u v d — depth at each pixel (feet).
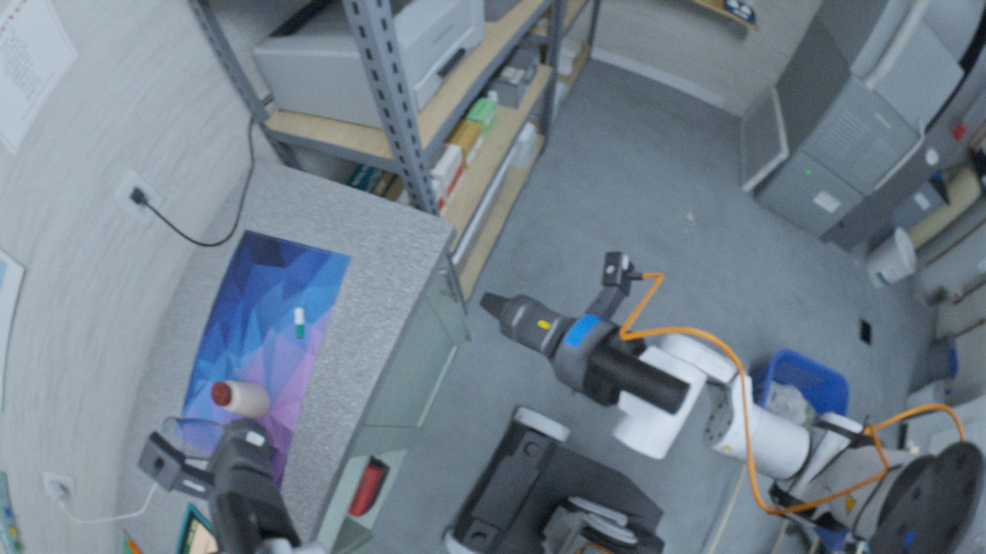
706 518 3.839
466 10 2.052
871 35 1.951
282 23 1.978
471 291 4.753
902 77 1.990
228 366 1.767
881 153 3.093
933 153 2.342
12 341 0.502
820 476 0.851
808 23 3.665
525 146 4.971
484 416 4.489
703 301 5.007
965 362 2.974
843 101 2.998
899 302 4.884
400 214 2.120
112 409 1.442
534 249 5.312
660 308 4.979
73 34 0.438
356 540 2.992
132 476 1.404
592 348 1.253
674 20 5.336
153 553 1.181
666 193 5.687
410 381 2.938
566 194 5.652
